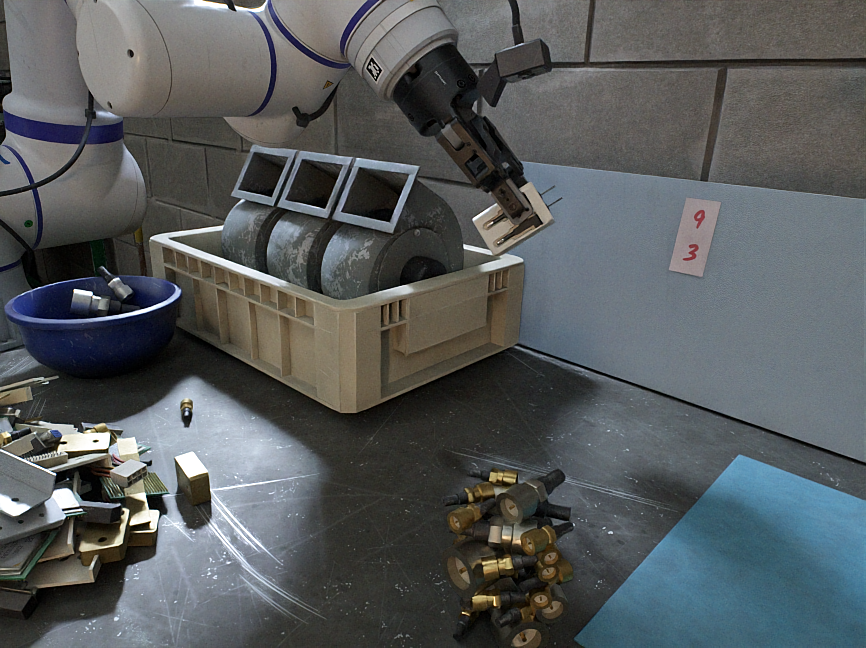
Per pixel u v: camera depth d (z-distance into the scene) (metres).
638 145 0.896
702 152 0.838
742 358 0.607
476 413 0.615
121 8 0.486
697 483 0.512
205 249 0.829
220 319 0.708
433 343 0.641
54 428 0.516
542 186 0.750
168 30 0.505
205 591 0.386
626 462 0.539
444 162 1.160
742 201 0.601
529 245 0.766
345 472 0.512
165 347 0.693
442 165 1.165
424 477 0.509
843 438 0.553
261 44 0.578
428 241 0.688
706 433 0.591
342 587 0.393
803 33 0.729
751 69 0.777
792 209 0.573
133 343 0.641
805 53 0.732
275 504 0.470
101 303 0.722
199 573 0.401
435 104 0.558
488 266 0.697
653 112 0.871
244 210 0.807
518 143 1.037
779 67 0.757
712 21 0.793
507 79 0.561
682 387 0.647
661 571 0.412
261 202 0.782
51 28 0.848
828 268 0.556
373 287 0.648
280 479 0.500
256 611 0.373
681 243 0.641
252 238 0.776
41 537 0.378
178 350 0.740
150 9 0.499
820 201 0.558
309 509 0.465
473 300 0.672
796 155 0.763
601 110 0.923
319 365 0.587
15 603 0.359
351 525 0.450
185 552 0.418
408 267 0.665
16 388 0.517
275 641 0.353
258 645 0.350
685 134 0.848
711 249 0.622
